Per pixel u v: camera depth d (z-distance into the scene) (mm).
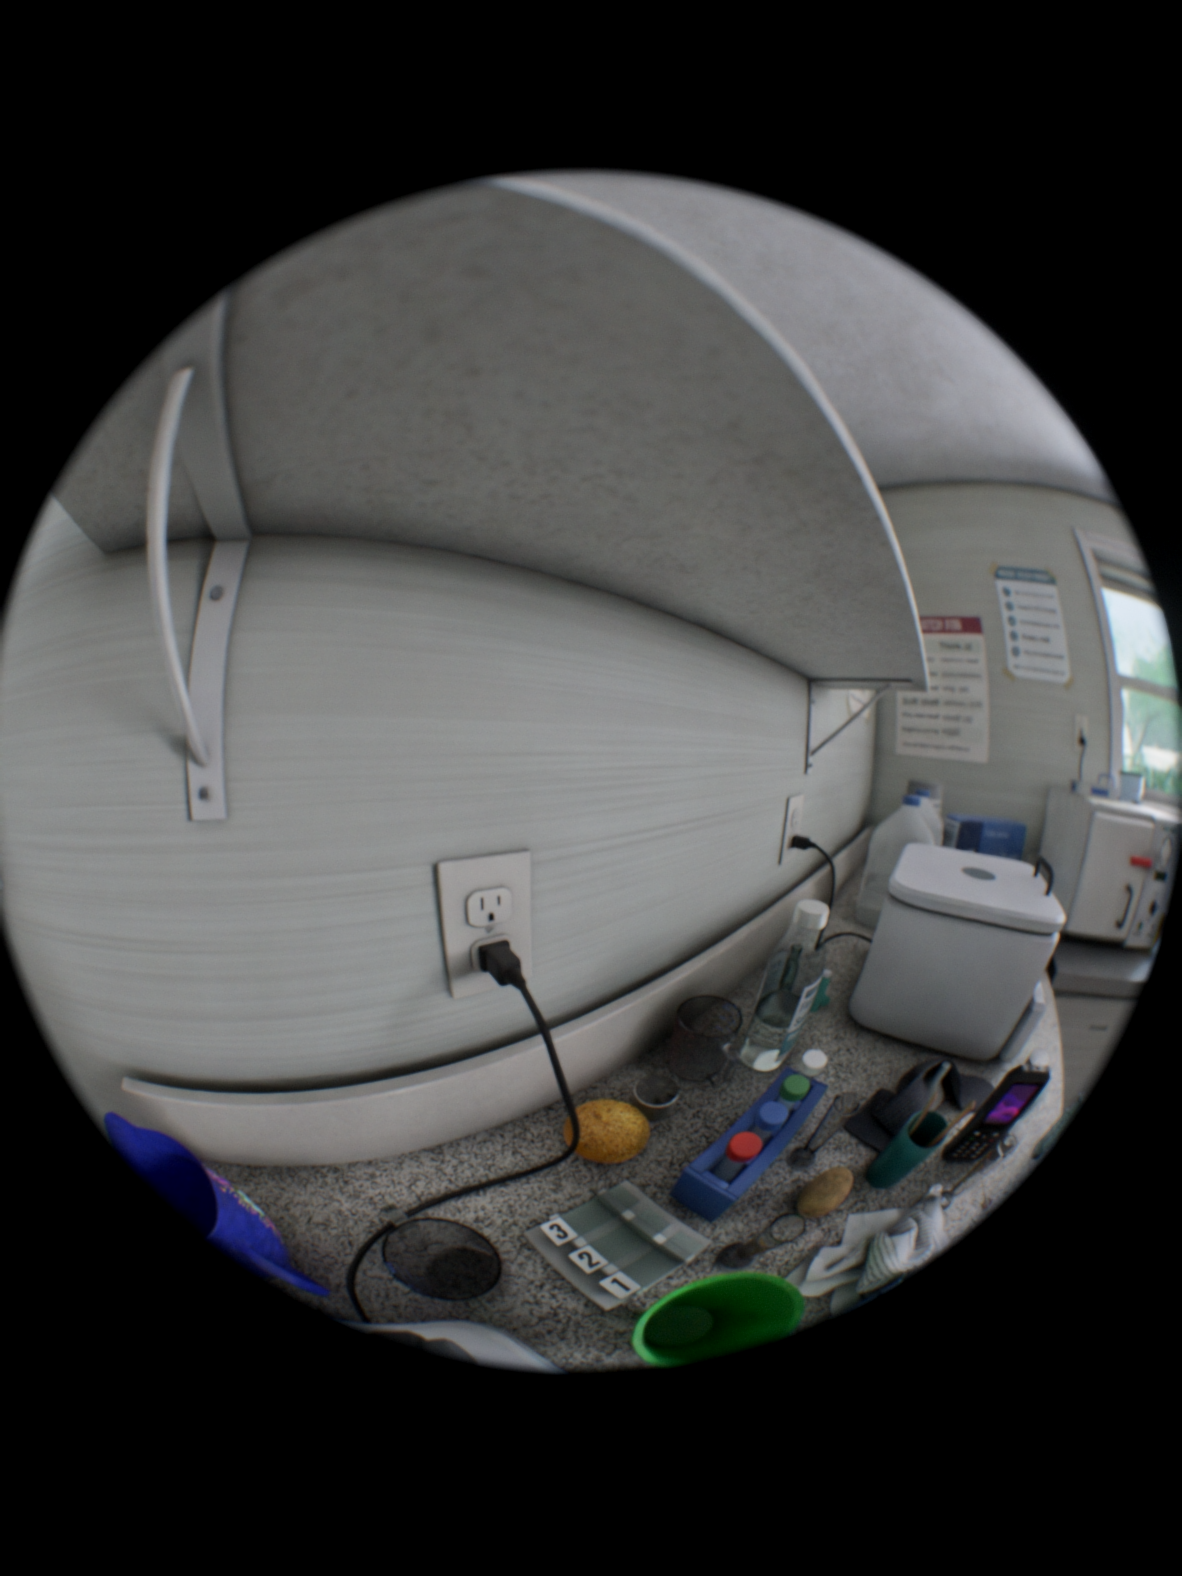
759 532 165
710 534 178
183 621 114
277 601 151
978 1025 176
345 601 177
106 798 86
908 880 317
